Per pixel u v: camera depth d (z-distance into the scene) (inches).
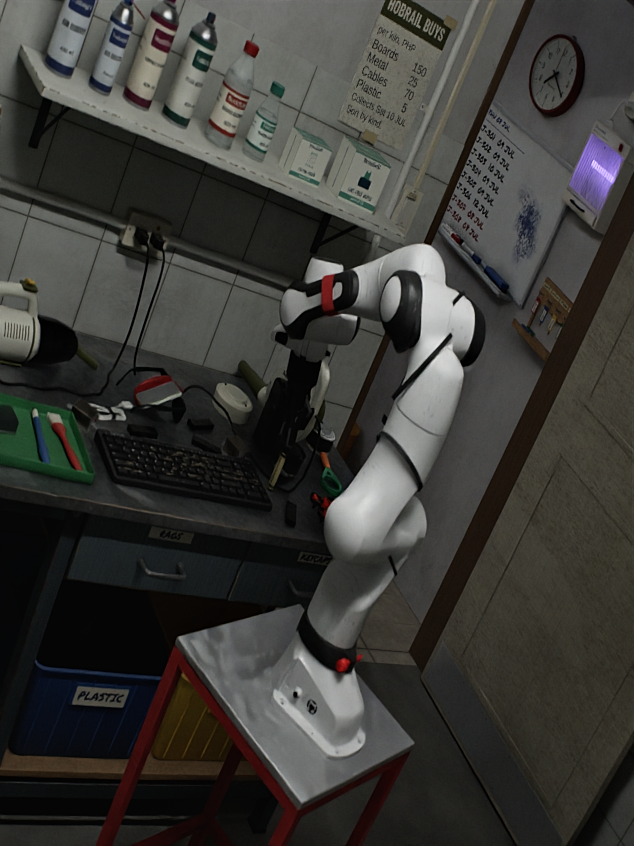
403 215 117.58
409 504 81.62
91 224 100.06
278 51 101.49
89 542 86.79
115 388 100.03
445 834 133.97
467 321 78.86
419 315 76.67
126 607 109.80
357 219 104.56
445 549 169.49
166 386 101.43
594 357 140.22
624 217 140.96
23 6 87.53
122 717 100.75
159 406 98.38
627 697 128.57
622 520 133.05
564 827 133.19
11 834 98.45
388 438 77.50
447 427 77.57
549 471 143.63
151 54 90.81
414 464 77.42
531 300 161.62
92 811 106.33
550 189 160.48
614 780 139.27
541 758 137.92
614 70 153.70
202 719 106.47
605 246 142.98
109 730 100.85
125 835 106.31
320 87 105.57
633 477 132.58
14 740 96.03
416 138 113.55
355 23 104.30
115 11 88.12
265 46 100.58
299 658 82.39
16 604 97.03
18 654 89.13
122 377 100.64
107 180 98.84
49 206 97.09
